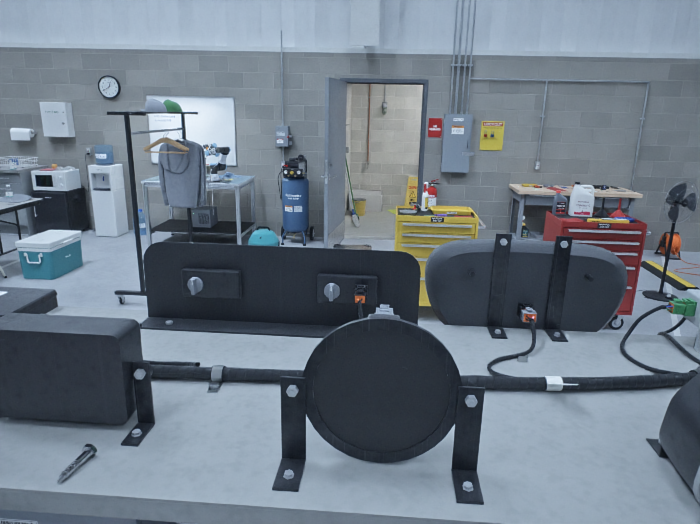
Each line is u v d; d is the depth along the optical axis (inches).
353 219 322.39
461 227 169.37
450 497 18.30
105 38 279.49
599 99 266.44
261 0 270.62
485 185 282.09
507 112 271.27
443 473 19.51
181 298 32.48
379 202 373.62
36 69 282.37
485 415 23.30
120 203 287.70
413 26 268.83
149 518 18.16
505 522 17.24
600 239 168.95
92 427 21.78
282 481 18.72
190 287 31.39
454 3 263.00
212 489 18.42
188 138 286.12
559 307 32.14
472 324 32.97
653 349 30.29
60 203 278.65
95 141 290.70
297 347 29.49
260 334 30.94
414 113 380.48
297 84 274.90
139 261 184.34
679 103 264.29
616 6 259.77
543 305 32.30
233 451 20.47
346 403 19.39
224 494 18.19
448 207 186.14
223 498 18.01
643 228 166.56
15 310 30.74
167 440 21.05
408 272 30.99
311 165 285.81
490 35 267.34
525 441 21.52
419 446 19.57
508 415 23.34
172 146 214.25
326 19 270.54
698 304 30.29
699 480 17.34
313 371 19.04
